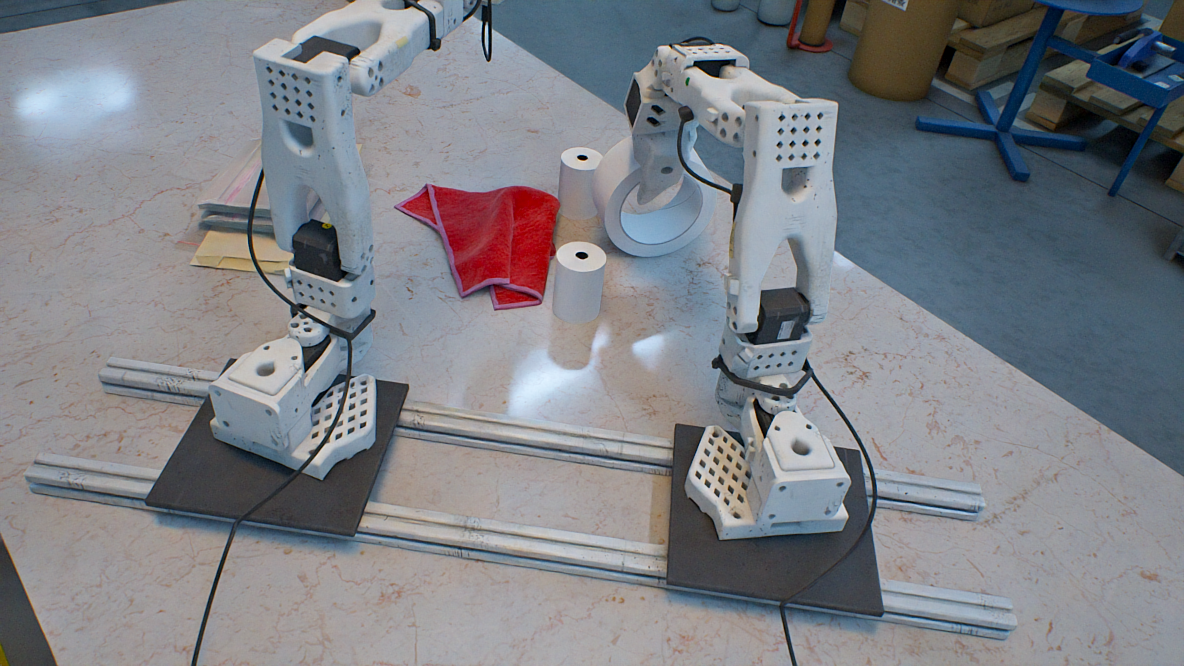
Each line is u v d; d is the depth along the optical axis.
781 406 0.581
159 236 0.814
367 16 0.561
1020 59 3.102
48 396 0.664
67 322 0.723
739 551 0.584
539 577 0.587
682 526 0.594
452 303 0.780
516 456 0.660
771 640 0.568
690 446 0.647
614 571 0.585
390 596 0.568
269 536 0.592
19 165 0.876
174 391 0.660
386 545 0.593
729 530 0.581
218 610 0.551
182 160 0.906
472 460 0.654
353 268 0.575
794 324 0.574
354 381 0.641
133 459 0.629
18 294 0.742
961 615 0.570
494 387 0.710
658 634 0.564
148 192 0.861
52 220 0.817
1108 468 0.703
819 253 0.558
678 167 0.725
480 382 0.713
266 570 0.574
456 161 0.949
